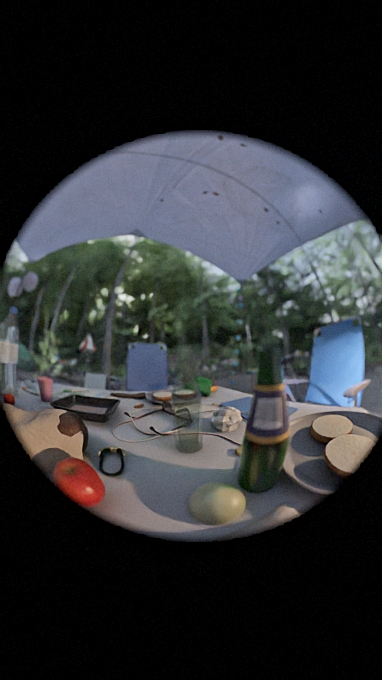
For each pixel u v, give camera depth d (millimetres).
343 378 508
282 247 1099
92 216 642
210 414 355
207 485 77
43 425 57
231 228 1009
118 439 176
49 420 71
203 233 1146
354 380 399
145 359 1537
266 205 656
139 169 360
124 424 248
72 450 70
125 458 126
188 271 9151
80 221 601
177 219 996
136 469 107
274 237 996
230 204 738
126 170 316
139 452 152
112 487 57
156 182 544
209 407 407
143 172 406
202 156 290
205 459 148
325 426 118
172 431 238
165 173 455
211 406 413
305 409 253
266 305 7468
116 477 78
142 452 154
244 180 467
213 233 1121
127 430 222
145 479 91
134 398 493
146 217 984
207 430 255
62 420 94
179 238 1289
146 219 1013
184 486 87
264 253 1271
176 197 717
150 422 286
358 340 430
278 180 366
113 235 1107
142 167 347
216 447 183
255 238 1071
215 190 616
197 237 1225
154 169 401
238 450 158
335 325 694
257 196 591
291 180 312
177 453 165
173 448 180
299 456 97
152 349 1650
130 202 708
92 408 283
